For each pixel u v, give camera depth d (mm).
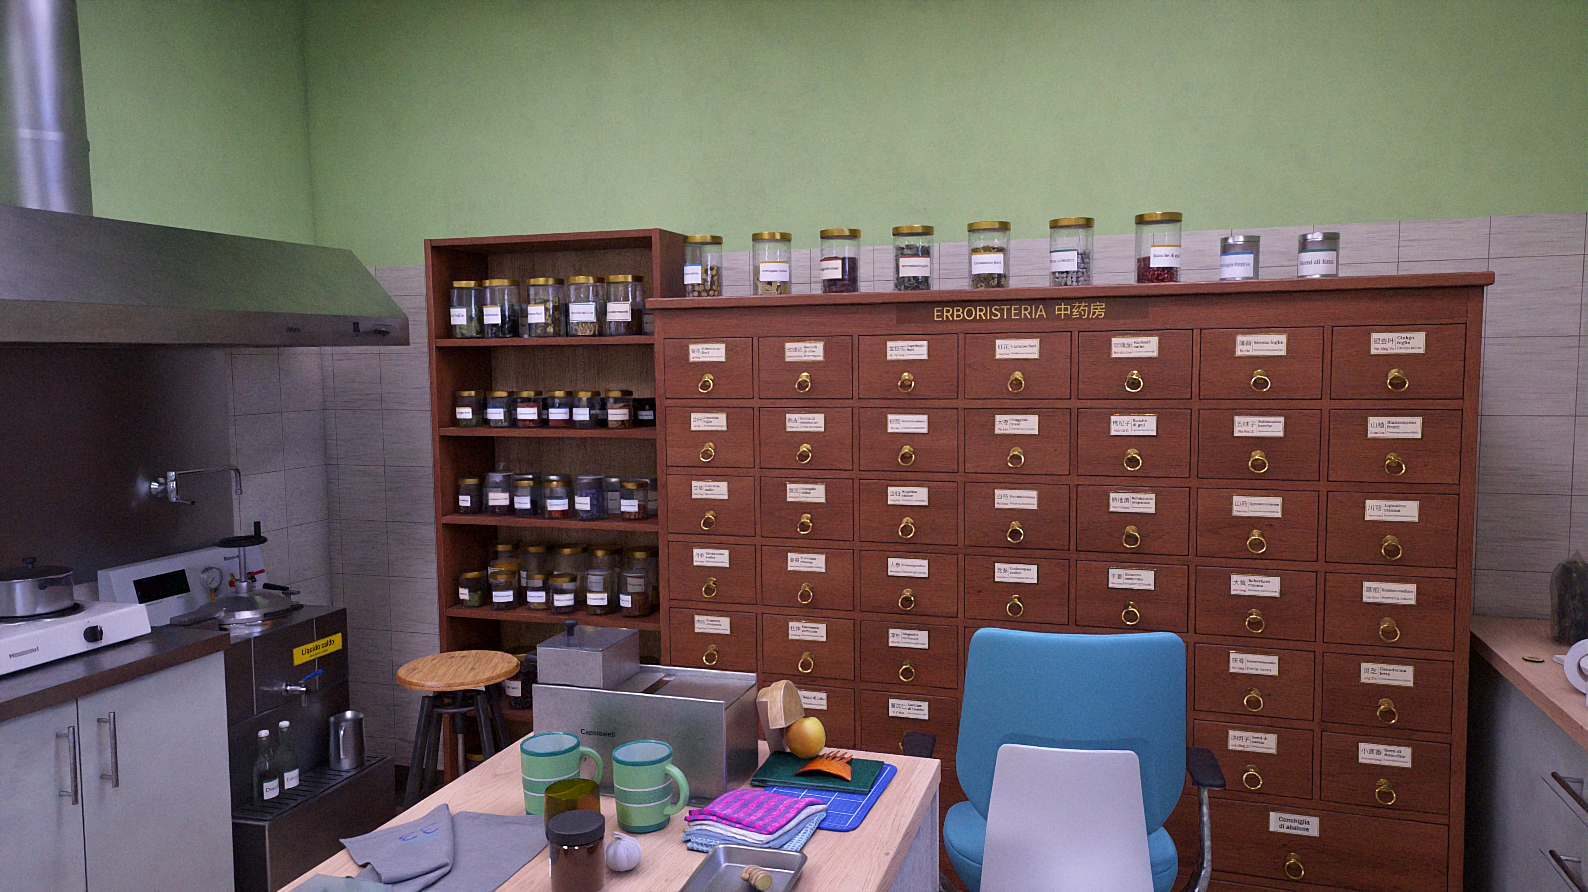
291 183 3796
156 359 3291
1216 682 2644
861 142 3266
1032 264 3142
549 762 1629
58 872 2364
